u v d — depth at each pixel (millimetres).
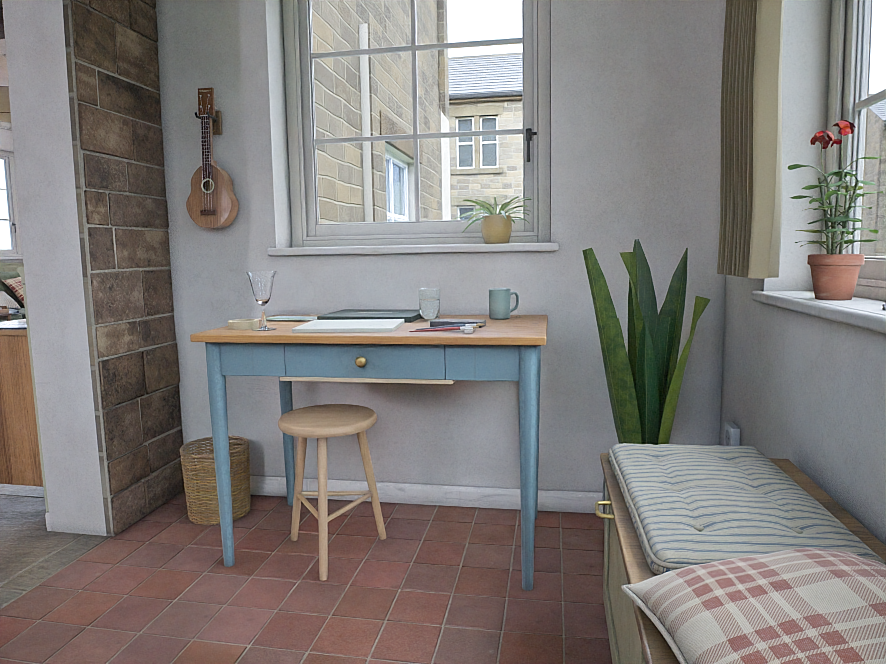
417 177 2416
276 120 2363
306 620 1627
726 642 677
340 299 2352
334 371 1777
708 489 1159
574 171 2150
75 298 2038
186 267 2445
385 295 2320
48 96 1965
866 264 1457
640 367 1863
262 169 2341
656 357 1864
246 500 2311
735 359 1989
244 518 2271
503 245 2196
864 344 1156
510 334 1682
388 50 2374
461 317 2140
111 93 2104
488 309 2261
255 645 1524
